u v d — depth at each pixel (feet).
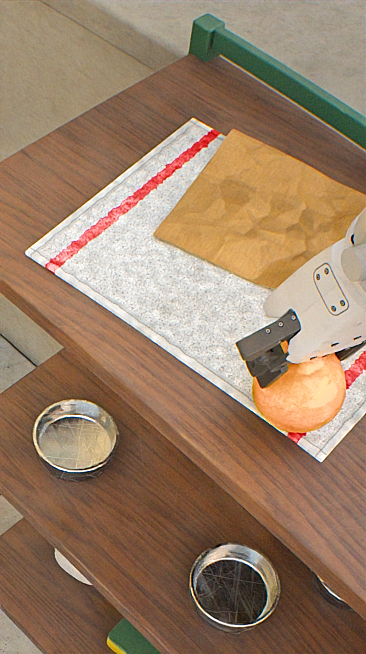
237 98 2.999
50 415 3.809
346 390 2.475
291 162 2.820
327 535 2.311
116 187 2.800
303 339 1.938
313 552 2.296
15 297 2.677
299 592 3.533
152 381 2.511
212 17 2.997
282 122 2.947
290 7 3.388
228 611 3.488
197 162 2.845
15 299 2.684
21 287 2.655
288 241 2.691
